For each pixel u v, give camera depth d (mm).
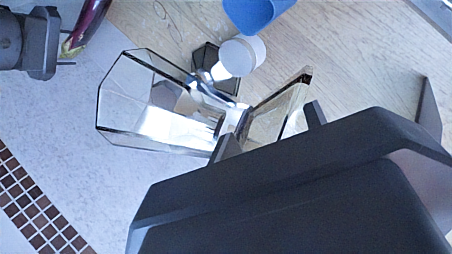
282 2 324
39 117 498
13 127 469
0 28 319
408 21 310
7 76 512
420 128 85
